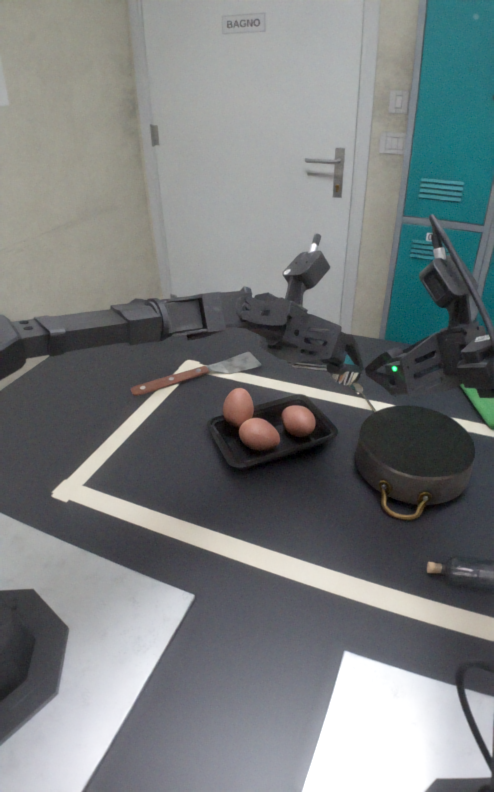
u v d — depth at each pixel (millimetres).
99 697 503
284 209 2048
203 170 2097
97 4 1677
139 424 938
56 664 525
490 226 1336
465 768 432
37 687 501
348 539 700
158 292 2573
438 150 1284
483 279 1425
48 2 1472
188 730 483
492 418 909
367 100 1674
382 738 464
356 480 802
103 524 729
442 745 454
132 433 915
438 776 428
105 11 1726
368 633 577
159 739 474
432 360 491
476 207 1324
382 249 1971
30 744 454
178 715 497
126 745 468
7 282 1645
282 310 547
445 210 1364
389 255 1973
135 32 1851
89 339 417
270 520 733
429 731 467
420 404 982
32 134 1585
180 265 2429
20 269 1687
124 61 1909
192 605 614
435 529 711
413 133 1293
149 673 529
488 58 1110
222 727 486
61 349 399
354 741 463
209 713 499
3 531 703
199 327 493
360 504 757
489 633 567
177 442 891
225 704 507
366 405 981
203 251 2328
